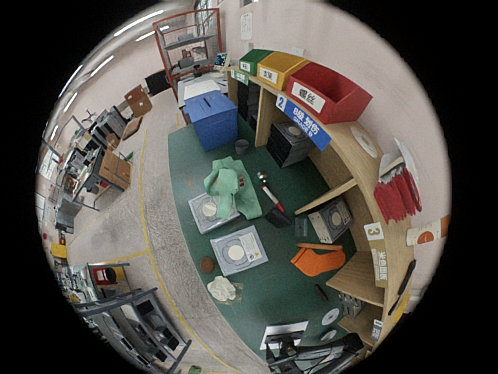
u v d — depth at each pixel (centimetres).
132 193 134.7
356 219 38.0
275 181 52.5
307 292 33.8
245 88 47.9
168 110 215.9
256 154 58.0
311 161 57.2
